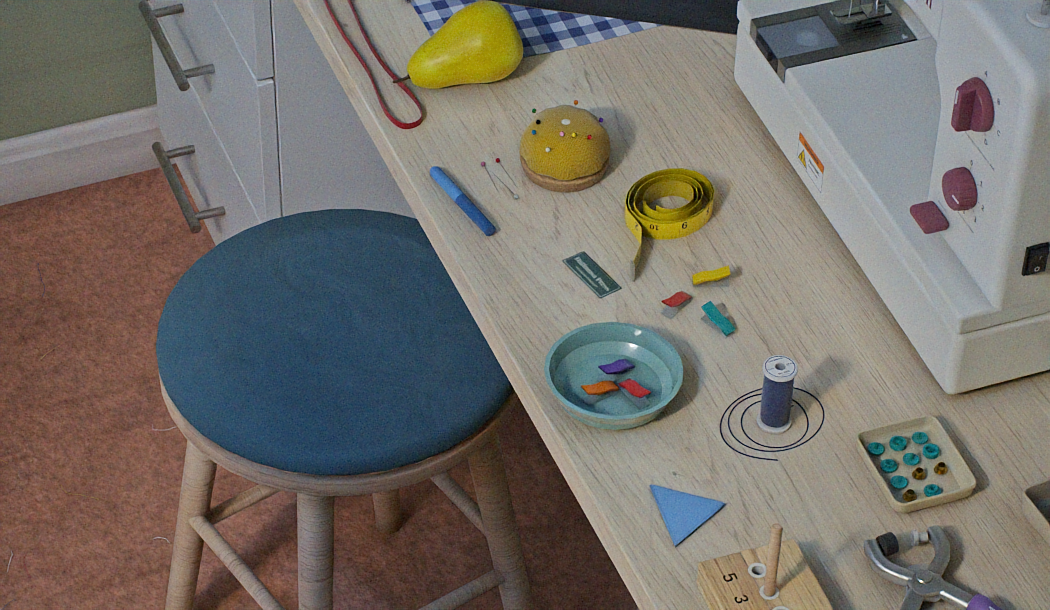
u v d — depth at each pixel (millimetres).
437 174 2145
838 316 2045
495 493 2549
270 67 2693
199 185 3108
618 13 2313
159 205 3271
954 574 1859
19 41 3141
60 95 3213
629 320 2039
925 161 2041
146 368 3067
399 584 2838
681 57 2273
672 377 1977
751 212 2131
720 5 2317
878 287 2042
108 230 3237
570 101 2228
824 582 1852
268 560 2860
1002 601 1842
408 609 2814
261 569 2851
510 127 2203
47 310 3134
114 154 3283
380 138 2204
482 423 2389
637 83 2247
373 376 2393
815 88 2104
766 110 2179
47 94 3205
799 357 2012
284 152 2767
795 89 2111
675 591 1844
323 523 2426
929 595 1829
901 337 2030
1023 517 1898
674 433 1953
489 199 2137
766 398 1937
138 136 3280
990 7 1842
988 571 1861
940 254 1965
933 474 1923
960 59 1878
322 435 2347
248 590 2577
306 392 2377
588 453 1938
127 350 3088
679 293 2050
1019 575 1859
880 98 2096
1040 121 1813
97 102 3241
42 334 3105
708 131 2202
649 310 2047
